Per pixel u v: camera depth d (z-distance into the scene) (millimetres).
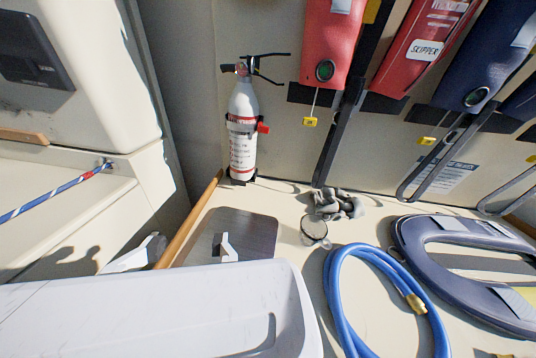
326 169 411
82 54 239
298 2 291
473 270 355
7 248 215
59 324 73
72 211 274
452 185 512
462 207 593
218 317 84
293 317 86
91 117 288
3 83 262
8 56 220
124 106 313
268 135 453
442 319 267
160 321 79
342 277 301
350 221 427
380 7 254
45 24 212
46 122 300
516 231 496
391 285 301
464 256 380
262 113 417
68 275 263
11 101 280
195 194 740
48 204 278
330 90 324
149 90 368
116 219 334
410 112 346
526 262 393
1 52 223
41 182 316
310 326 81
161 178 455
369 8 238
